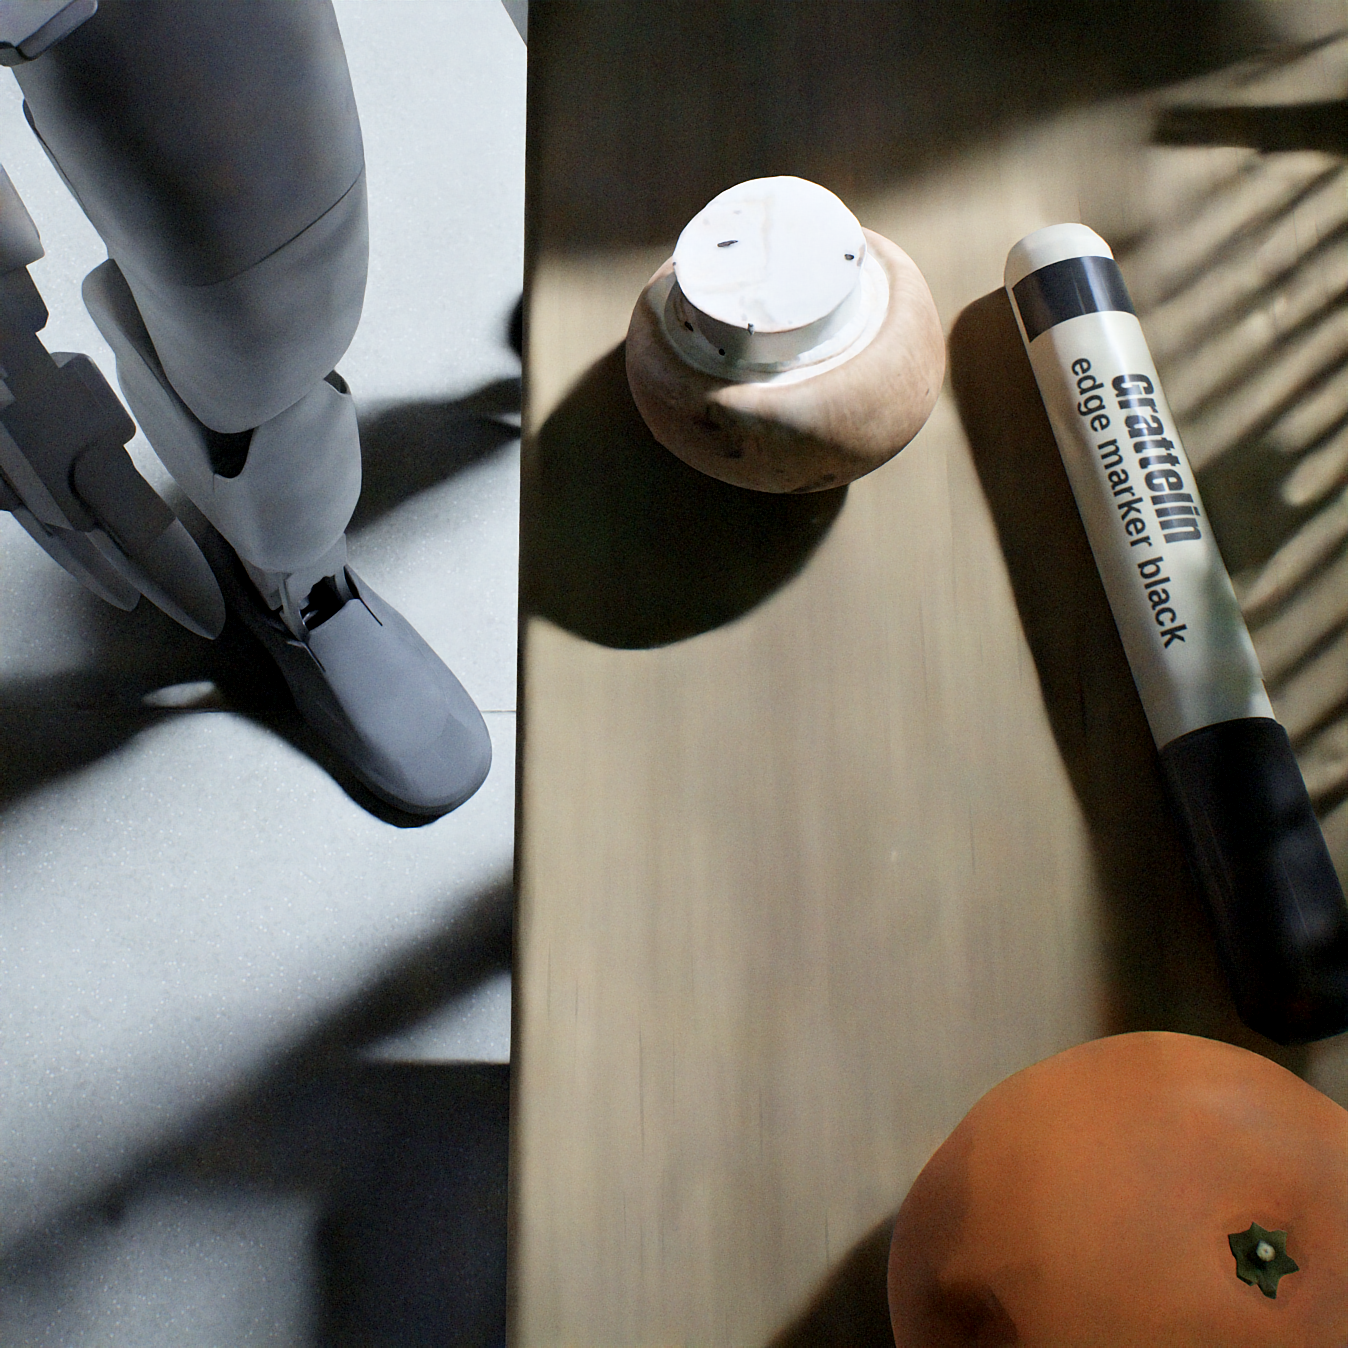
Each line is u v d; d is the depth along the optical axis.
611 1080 0.355
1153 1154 0.304
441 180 1.435
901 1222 0.317
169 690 1.307
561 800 0.373
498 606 1.318
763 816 0.370
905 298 0.371
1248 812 0.348
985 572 0.386
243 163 0.749
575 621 0.385
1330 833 0.365
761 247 0.371
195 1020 1.230
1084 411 0.379
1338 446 0.392
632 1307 0.341
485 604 1.319
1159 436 0.376
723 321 0.364
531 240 0.417
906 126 0.422
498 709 1.293
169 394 0.973
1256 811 0.348
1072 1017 0.355
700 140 0.422
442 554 1.333
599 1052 0.356
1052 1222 0.299
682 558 0.389
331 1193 1.191
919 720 0.376
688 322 0.377
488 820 1.268
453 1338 1.160
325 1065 1.218
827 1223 0.345
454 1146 1.198
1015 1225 0.300
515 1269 0.345
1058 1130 0.308
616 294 0.410
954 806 0.370
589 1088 0.354
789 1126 0.351
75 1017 1.234
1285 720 0.373
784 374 0.367
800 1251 0.343
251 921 1.251
